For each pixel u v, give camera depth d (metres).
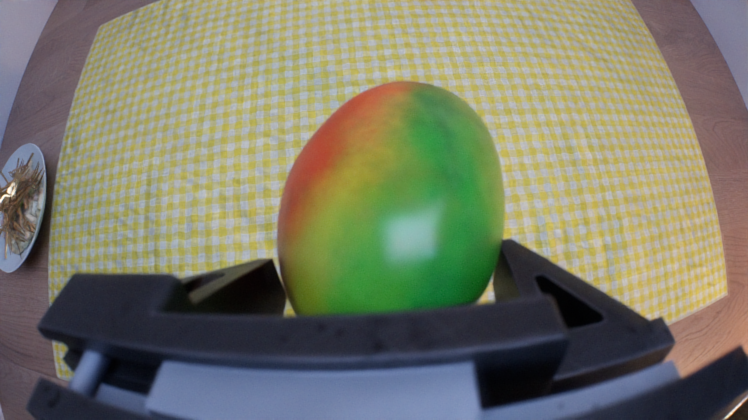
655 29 0.533
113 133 0.489
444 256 0.063
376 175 0.070
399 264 0.063
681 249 0.421
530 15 0.524
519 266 0.082
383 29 0.516
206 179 0.463
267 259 0.097
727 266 0.408
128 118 0.494
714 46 0.537
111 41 0.545
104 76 0.521
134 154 0.477
